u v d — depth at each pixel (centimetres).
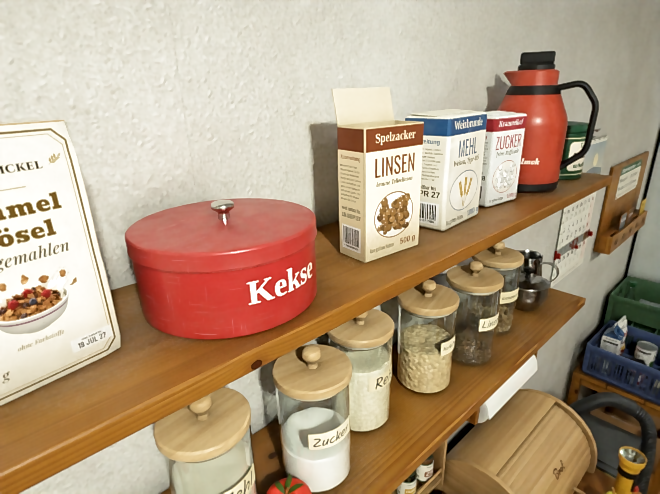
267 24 49.2
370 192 46.3
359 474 56.5
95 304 31.5
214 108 47.4
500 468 95.5
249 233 35.3
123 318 38.5
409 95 69.6
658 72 171.5
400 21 64.0
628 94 151.2
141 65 41.2
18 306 27.5
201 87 45.8
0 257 26.2
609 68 131.3
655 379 168.7
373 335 58.3
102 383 29.9
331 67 57.2
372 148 44.8
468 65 79.0
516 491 92.9
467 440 107.4
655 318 190.9
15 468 23.5
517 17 86.7
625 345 203.0
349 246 50.3
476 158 60.5
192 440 41.7
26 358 28.5
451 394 70.6
